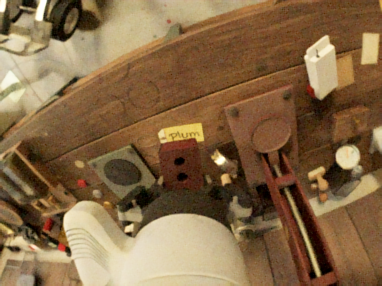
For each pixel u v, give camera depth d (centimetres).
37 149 46.3
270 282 47.1
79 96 38.2
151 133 44.5
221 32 31.8
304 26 30.2
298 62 34.7
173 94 39.0
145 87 37.9
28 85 117.5
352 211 50.0
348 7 26.4
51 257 88.9
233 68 35.9
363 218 46.4
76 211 10.6
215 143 46.6
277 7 28.6
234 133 43.5
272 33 31.5
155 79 37.0
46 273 76.4
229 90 38.7
